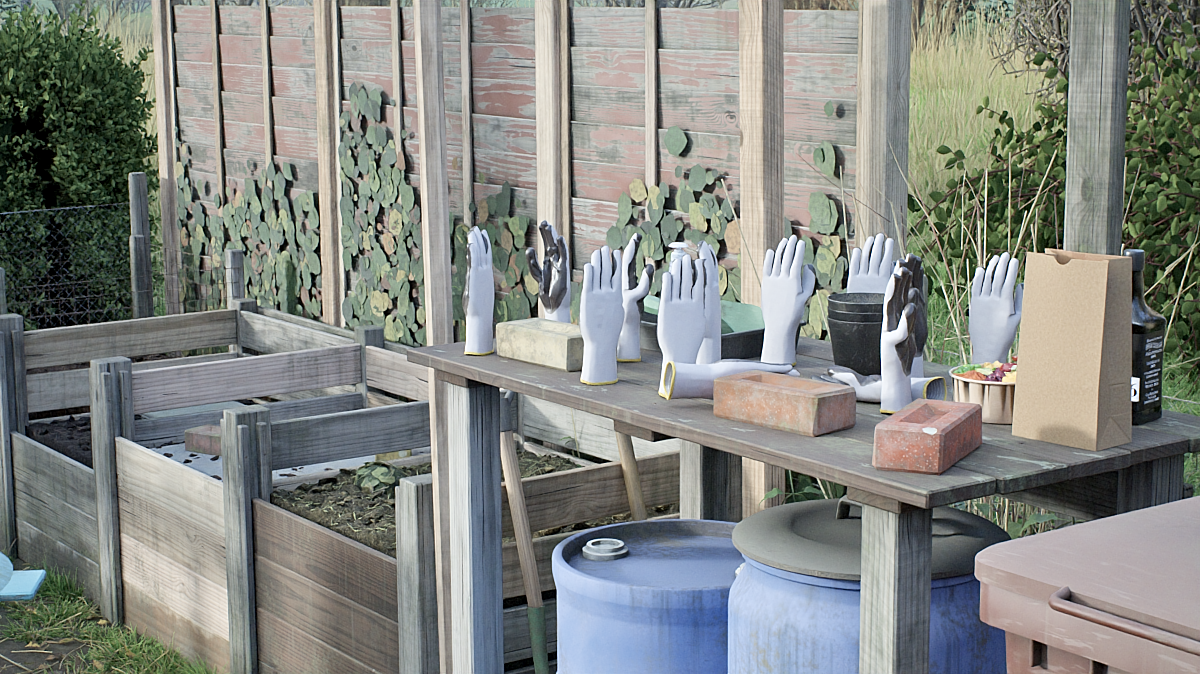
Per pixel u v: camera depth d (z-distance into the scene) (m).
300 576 4.911
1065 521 3.740
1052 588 2.398
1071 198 3.634
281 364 6.130
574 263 5.689
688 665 3.541
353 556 4.668
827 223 4.764
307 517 4.960
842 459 2.917
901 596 2.852
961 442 2.890
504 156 5.917
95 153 8.469
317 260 6.908
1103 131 3.584
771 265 3.621
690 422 3.173
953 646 3.099
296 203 6.994
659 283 5.332
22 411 6.543
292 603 4.960
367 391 6.294
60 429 6.516
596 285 3.460
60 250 9.556
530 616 4.465
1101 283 2.927
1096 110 3.584
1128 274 2.973
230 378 6.036
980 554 2.514
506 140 5.898
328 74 6.681
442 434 4.203
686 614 3.519
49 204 9.524
